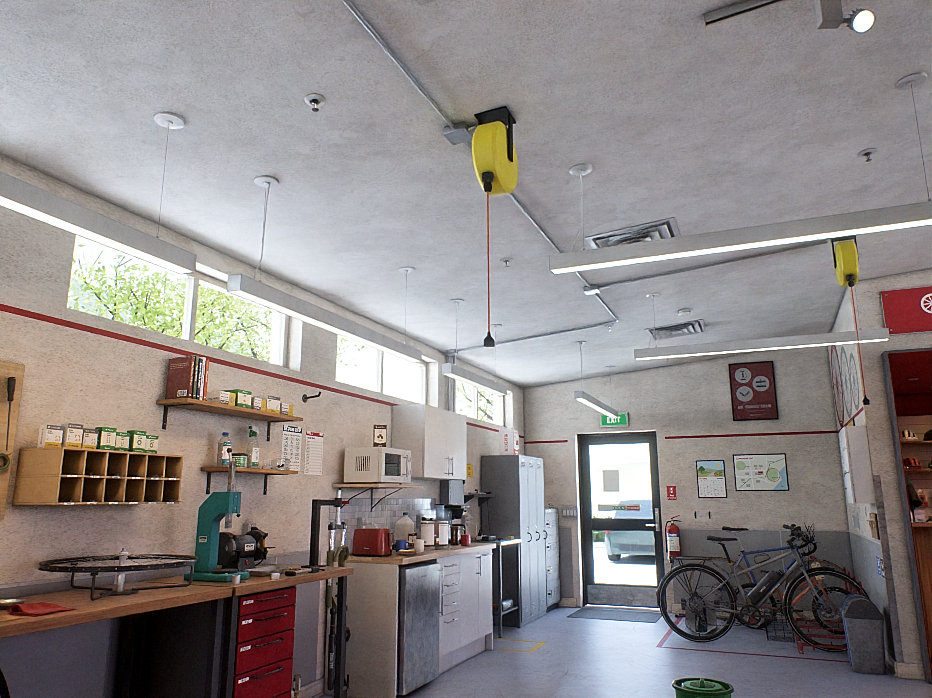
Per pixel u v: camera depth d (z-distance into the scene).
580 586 8.644
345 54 2.576
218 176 3.361
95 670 3.231
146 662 3.412
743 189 3.959
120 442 3.308
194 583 3.366
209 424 4.033
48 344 3.157
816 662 5.684
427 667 4.931
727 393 8.395
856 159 3.710
